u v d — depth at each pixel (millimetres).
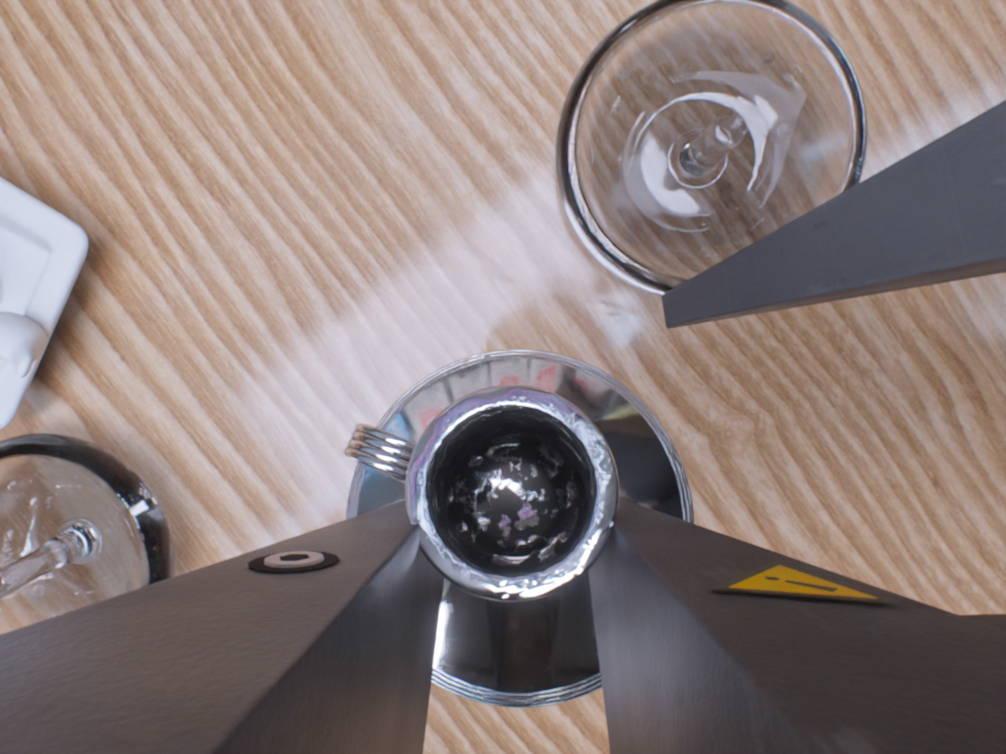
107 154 260
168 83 253
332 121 249
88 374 274
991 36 224
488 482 104
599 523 77
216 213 259
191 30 249
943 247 64
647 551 62
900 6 225
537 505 103
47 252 257
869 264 70
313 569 54
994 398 241
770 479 254
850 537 254
